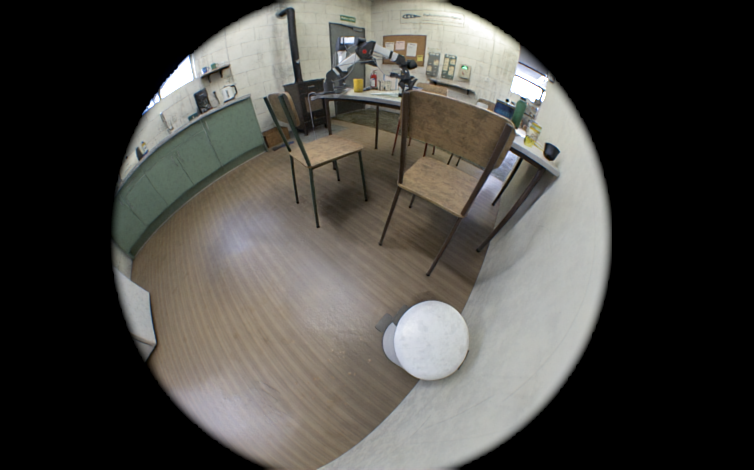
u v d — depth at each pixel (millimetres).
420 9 1038
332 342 705
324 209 1237
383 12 1389
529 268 396
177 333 601
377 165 1622
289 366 621
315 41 1574
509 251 631
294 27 1032
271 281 890
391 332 516
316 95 791
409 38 1710
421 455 167
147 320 501
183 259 954
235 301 800
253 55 1183
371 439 376
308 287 876
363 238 1072
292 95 1794
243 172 1697
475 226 1130
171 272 870
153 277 812
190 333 629
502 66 1175
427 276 906
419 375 348
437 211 1220
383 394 552
